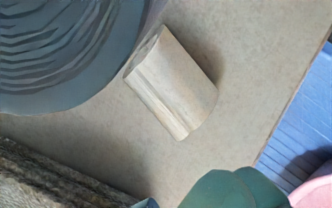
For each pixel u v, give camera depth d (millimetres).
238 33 260
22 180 336
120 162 337
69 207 329
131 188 346
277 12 247
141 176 337
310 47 251
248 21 255
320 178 636
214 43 268
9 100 56
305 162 728
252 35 258
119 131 323
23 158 354
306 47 251
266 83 269
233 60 269
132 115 312
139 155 328
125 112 313
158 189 337
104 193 349
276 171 756
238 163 303
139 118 312
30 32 53
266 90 271
